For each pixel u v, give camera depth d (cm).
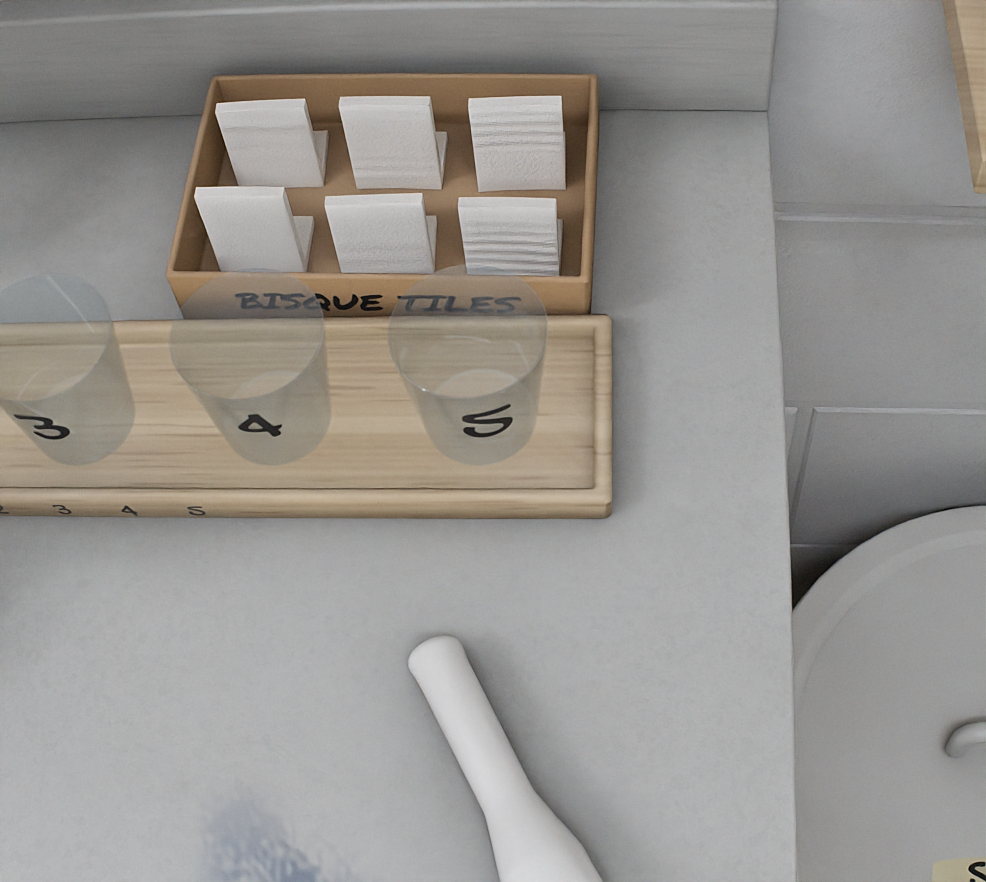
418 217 72.1
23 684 67.3
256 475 71.1
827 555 131.5
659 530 69.2
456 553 69.3
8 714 66.6
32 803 64.5
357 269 75.7
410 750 64.9
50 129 83.5
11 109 82.7
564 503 68.4
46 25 76.9
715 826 62.4
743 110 80.6
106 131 83.0
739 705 64.9
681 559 68.4
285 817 63.7
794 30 78.2
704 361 73.4
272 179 78.9
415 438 71.6
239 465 71.5
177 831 63.6
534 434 71.3
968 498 121.6
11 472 72.0
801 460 118.1
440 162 78.9
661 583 67.9
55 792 64.7
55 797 64.6
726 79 78.6
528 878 58.4
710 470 70.5
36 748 65.8
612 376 73.3
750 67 77.6
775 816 62.4
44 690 67.1
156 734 65.8
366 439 71.7
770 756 63.7
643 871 61.7
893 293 97.9
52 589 69.5
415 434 71.7
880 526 126.5
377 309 74.1
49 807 64.4
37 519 71.4
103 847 63.4
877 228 92.2
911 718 107.7
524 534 69.5
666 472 70.6
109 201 80.5
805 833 104.2
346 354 74.1
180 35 77.4
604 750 64.3
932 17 76.5
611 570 68.4
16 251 79.4
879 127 84.3
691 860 61.8
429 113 73.8
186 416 72.9
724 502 69.7
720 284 75.5
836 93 82.1
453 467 70.7
